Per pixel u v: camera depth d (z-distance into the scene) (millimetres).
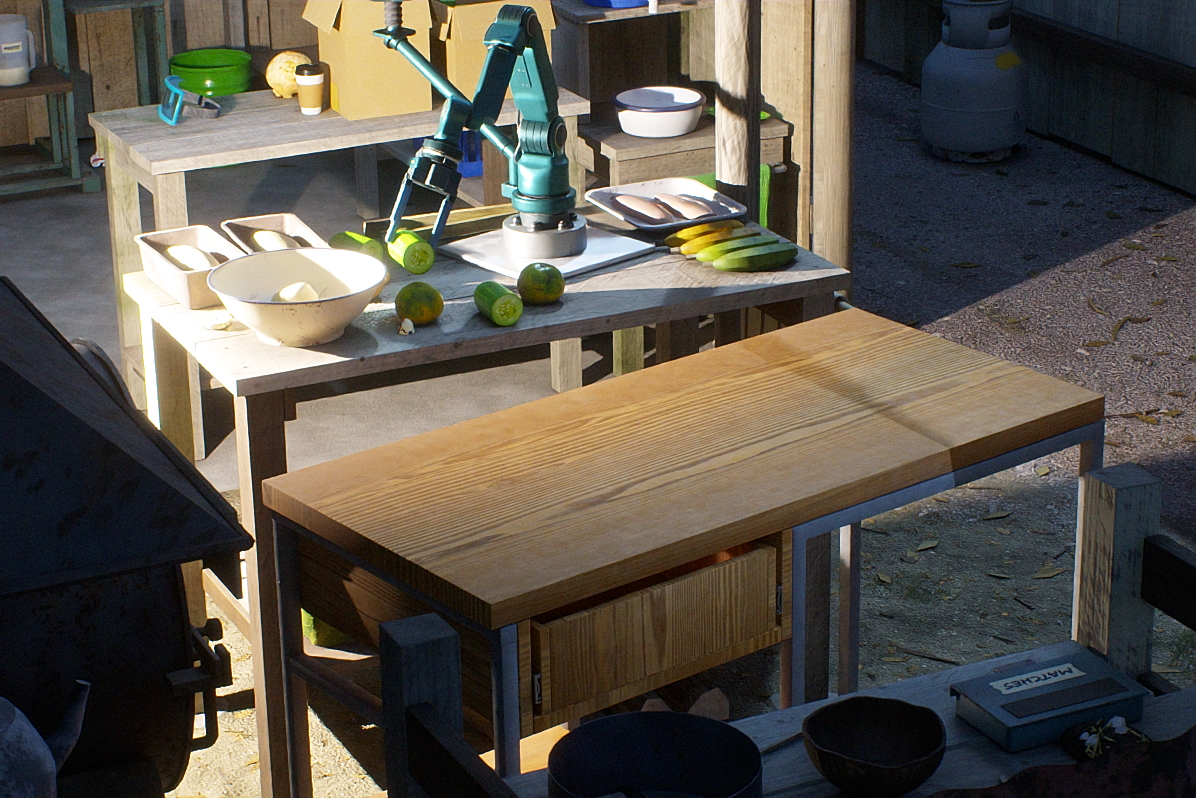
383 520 3453
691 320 5311
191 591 5032
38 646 3352
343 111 6330
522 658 3270
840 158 6660
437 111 6361
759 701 5138
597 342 7007
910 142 8696
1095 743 2369
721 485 3536
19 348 2450
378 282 4474
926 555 5740
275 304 4389
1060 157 8503
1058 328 7038
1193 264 7500
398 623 2277
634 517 3445
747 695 5162
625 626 3356
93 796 3436
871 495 3569
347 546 3448
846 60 6580
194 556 2252
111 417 2440
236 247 4759
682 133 6593
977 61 8343
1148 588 2547
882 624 5436
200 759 4970
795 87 6659
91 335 7134
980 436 3675
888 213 7994
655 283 4761
